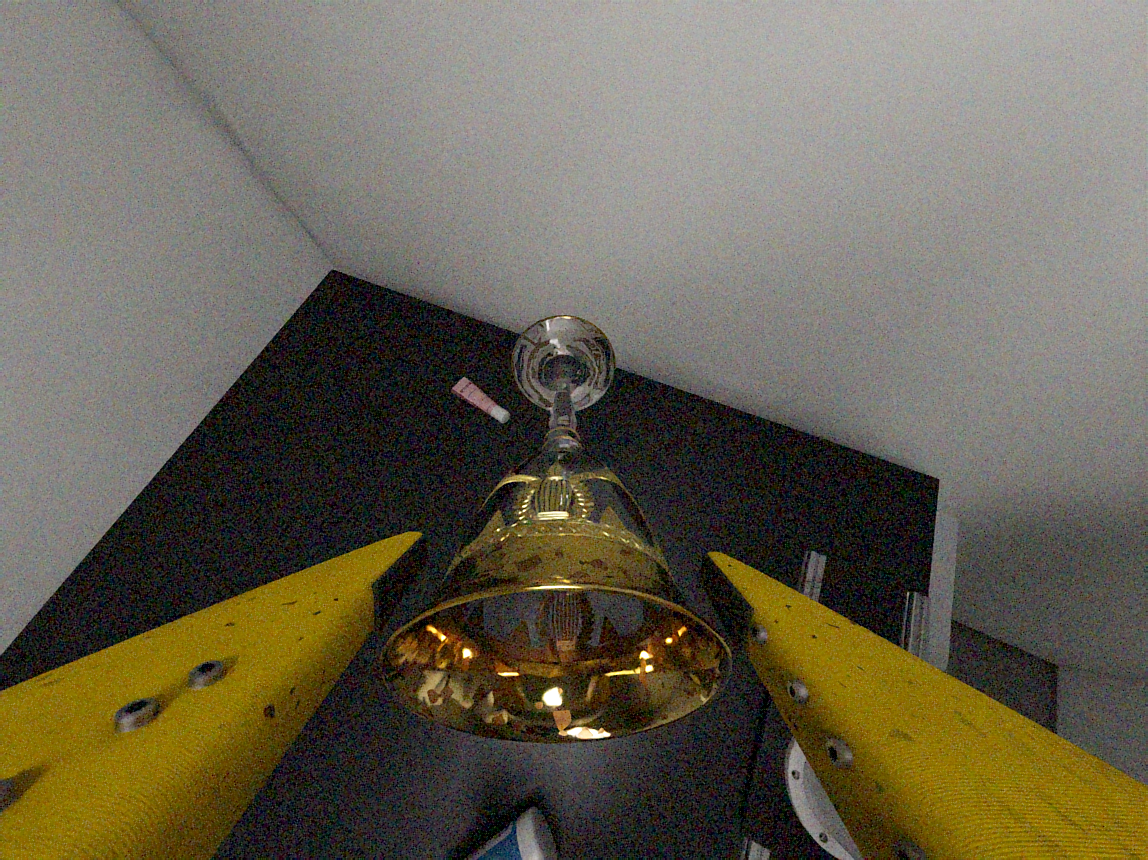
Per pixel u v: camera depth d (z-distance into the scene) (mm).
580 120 384
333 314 724
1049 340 370
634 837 423
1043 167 273
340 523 571
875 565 516
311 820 441
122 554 568
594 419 616
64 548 674
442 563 542
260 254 776
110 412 660
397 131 495
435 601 80
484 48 365
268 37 458
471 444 610
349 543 559
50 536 651
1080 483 507
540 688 125
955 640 1184
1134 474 459
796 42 272
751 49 286
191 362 740
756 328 519
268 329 848
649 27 300
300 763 462
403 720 474
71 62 493
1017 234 311
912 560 516
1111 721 994
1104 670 1024
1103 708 1017
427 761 457
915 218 332
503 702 120
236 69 524
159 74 564
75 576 559
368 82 452
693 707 106
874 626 489
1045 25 223
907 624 480
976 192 300
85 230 557
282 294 846
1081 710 1057
